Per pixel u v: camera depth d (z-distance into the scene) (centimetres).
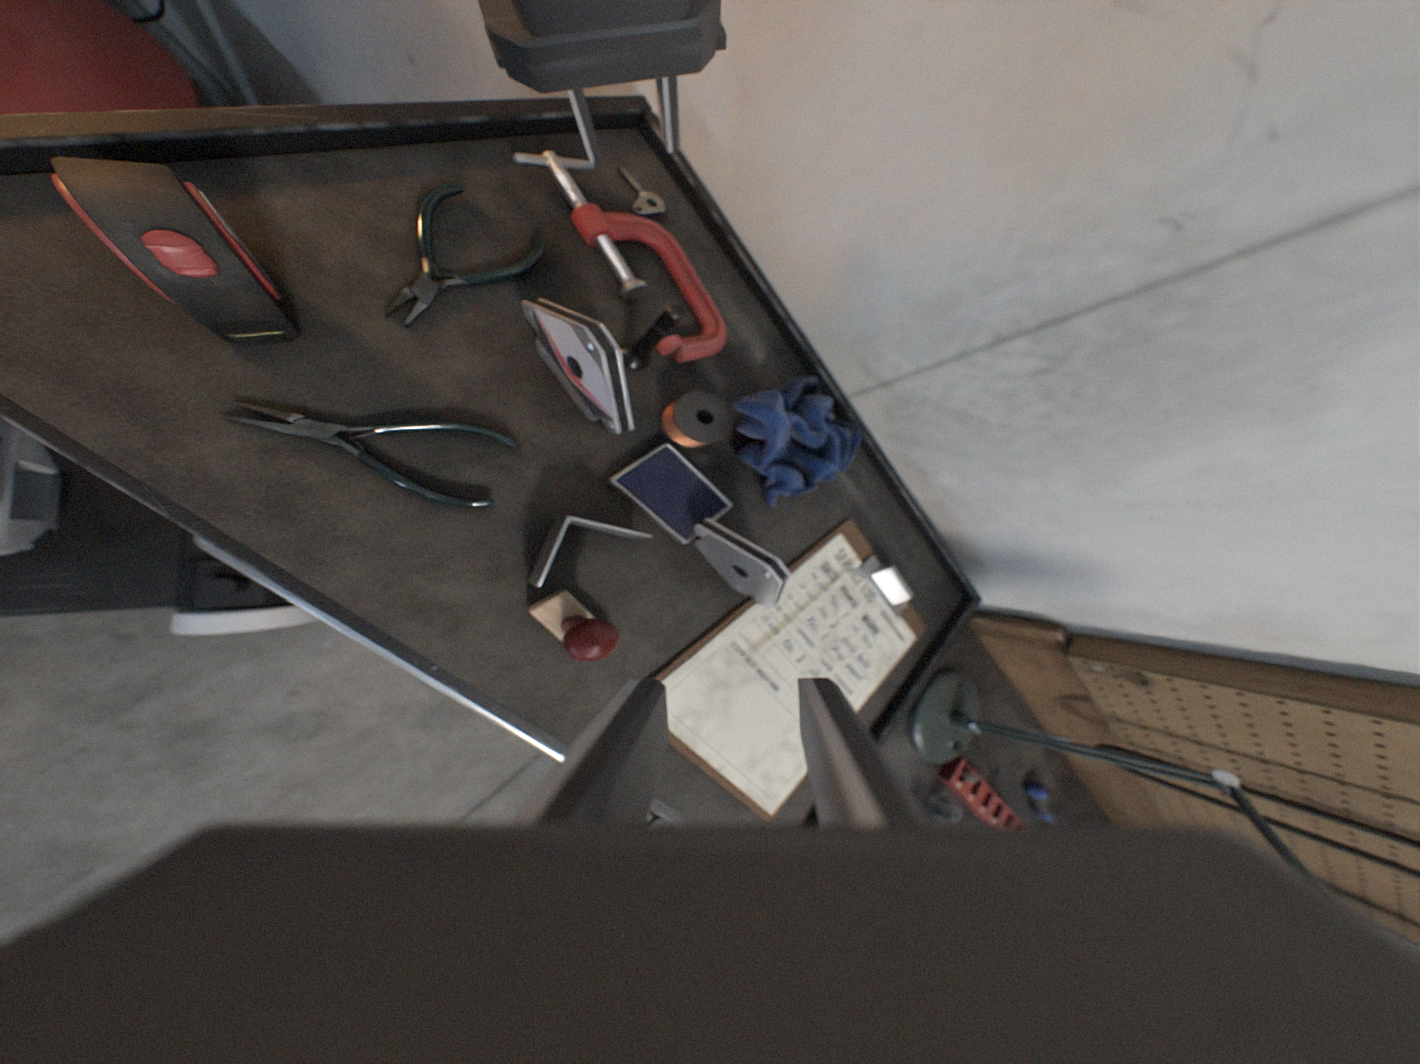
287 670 88.5
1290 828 47.9
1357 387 25.6
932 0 23.9
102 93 52.0
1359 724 37.5
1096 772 79.9
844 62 27.9
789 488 36.2
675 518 32.5
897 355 41.7
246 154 21.6
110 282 19.0
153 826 78.0
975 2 23.1
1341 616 36.0
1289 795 50.1
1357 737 38.6
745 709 35.7
